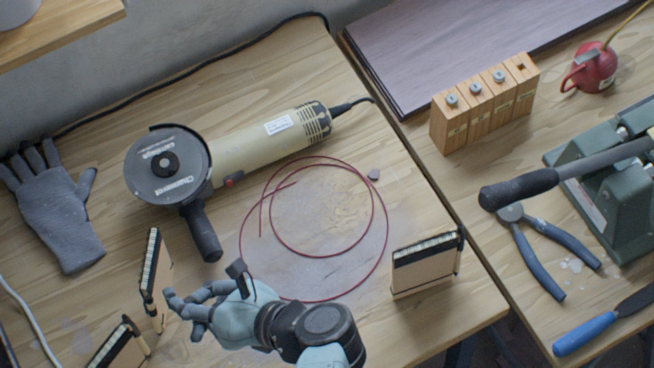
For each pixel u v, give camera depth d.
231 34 1.799
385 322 1.568
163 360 1.551
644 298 1.662
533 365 2.413
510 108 1.773
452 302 1.579
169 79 1.766
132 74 1.749
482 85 1.715
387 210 1.649
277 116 1.660
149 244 1.474
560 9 1.878
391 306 1.579
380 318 1.571
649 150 1.625
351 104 1.694
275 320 1.326
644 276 1.689
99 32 1.625
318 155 1.691
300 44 1.790
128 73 1.741
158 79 1.795
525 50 1.841
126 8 1.613
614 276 1.689
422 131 1.817
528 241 1.721
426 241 1.465
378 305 1.580
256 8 1.777
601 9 1.876
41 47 1.306
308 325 1.291
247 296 1.371
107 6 1.328
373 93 1.871
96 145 1.714
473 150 1.798
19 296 1.601
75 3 1.332
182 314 1.397
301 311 1.323
